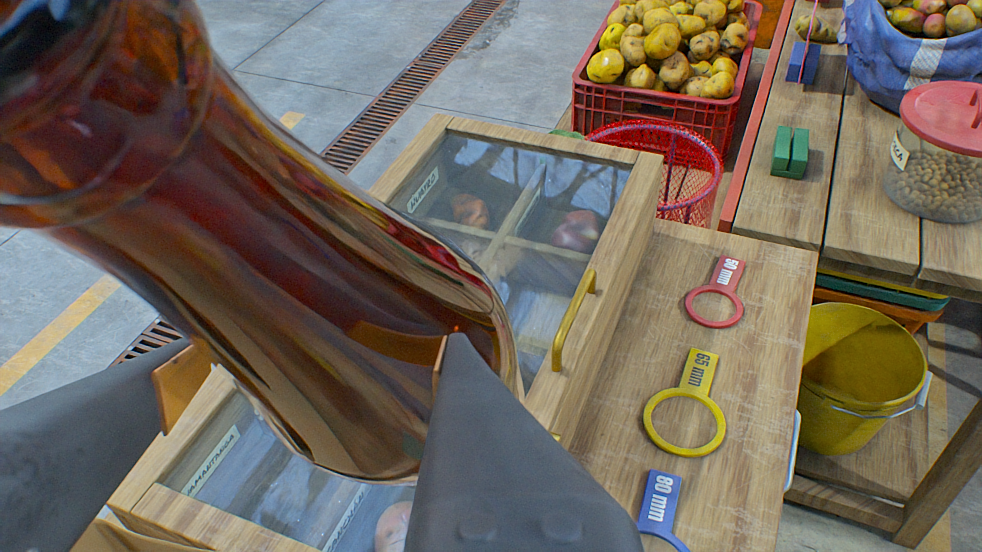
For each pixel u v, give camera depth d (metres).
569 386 0.617
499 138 0.874
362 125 2.649
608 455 0.687
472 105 2.714
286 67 2.993
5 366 1.886
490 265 0.719
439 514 0.078
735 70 1.556
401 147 2.534
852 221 1.033
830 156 1.146
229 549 0.513
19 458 0.095
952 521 1.474
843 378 1.586
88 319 1.996
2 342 1.948
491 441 0.095
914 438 1.510
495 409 0.106
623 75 1.593
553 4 3.316
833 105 1.252
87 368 1.869
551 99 2.720
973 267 0.956
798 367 0.752
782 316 0.803
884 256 0.979
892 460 1.476
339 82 2.884
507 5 3.330
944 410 1.664
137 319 1.987
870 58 1.157
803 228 1.027
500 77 2.856
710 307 0.817
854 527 1.474
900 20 1.147
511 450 0.092
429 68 2.936
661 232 0.913
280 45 3.139
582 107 1.598
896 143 1.024
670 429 0.705
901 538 1.425
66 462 0.102
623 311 0.819
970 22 1.074
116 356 1.894
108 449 0.113
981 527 1.462
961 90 1.025
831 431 1.414
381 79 2.886
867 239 1.004
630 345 0.783
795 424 0.813
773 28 2.848
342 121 2.673
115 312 2.011
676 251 0.886
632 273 0.821
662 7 1.645
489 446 0.093
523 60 2.947
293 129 2.649
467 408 0.106
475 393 0.113
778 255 0.873
